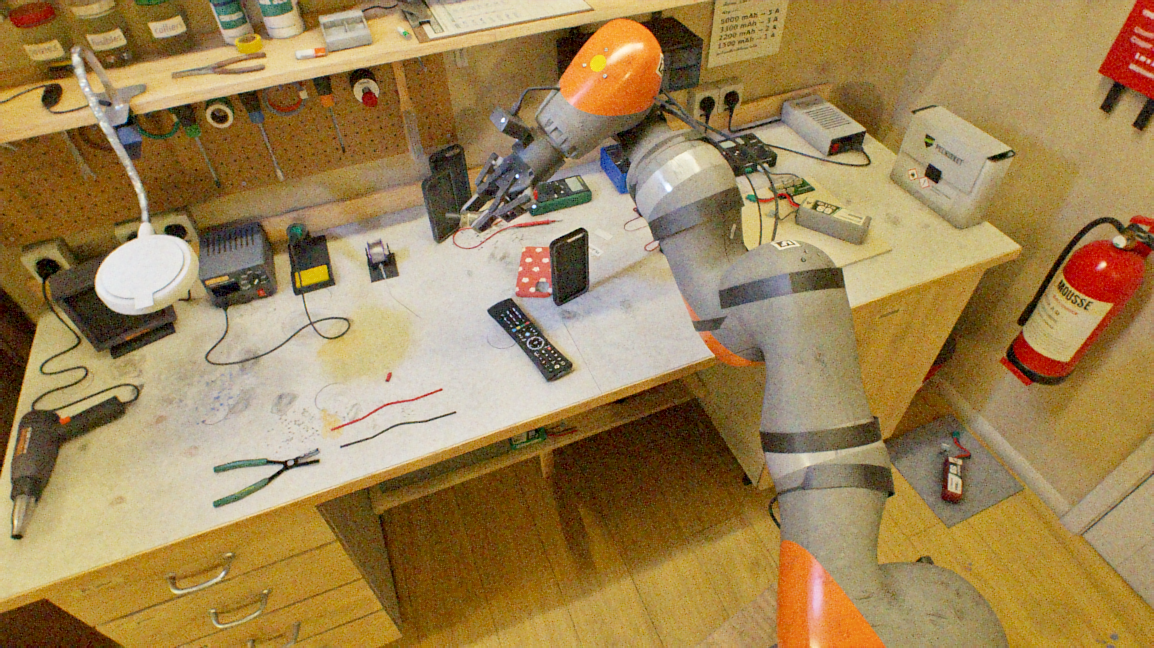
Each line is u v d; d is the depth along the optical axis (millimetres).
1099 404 1645
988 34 1638
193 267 882
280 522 1095
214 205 1389
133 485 1049
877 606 644
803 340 739
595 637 1668
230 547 1089
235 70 1025
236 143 1286
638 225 1483
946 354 2005
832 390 734
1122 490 1638
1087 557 1770
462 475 1790
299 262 1416
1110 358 1584
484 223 985
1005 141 1682
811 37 1697
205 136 1254
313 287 1351
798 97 1785
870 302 1299
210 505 1022
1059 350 1542
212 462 1077
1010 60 1604
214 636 1259
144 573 1048
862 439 719
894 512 1882
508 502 1940
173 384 1195
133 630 1143
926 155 1452
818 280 746
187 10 1133
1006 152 1347
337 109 1319
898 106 1982
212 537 1007
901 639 625
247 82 1020
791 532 723
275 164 1289
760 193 1541
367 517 1612
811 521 702
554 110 931
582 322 1277
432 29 1120
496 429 1110
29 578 944
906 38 1825
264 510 1015
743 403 1774
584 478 1989
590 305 1309
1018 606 1686
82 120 964
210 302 1345
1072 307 1466
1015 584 1726
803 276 745
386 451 1084
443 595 1753
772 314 761
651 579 1769
